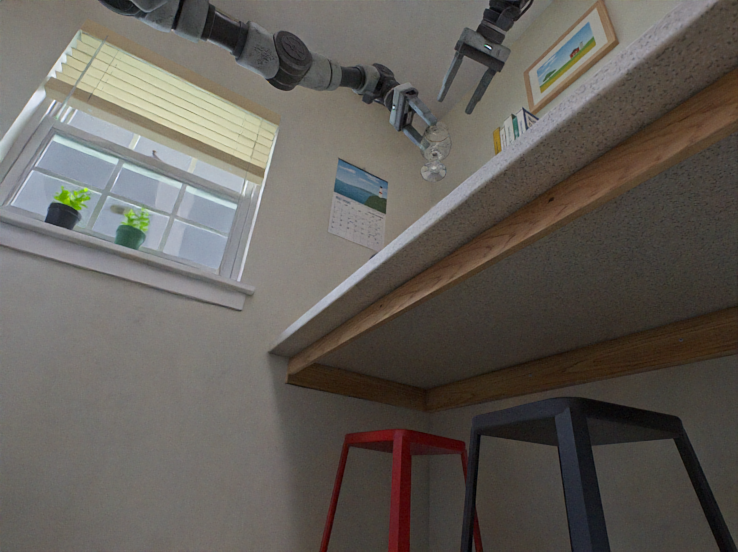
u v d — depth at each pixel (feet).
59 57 4.461
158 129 4.755
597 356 3.386
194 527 3.514
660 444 2.907
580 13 5.010
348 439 3.581
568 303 2.827
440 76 6.695
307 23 6.103
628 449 3.080
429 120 3.255
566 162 1.695
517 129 4.488
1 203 3.872
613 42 4.325
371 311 3.055
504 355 3.887
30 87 4.181
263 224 5.019
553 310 2.943
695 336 2.812
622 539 2.938
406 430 3.147
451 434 4.792
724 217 1.920
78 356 3.540
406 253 2.416
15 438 3.137
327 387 4.563
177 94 5.194
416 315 3.211
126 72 4.818
